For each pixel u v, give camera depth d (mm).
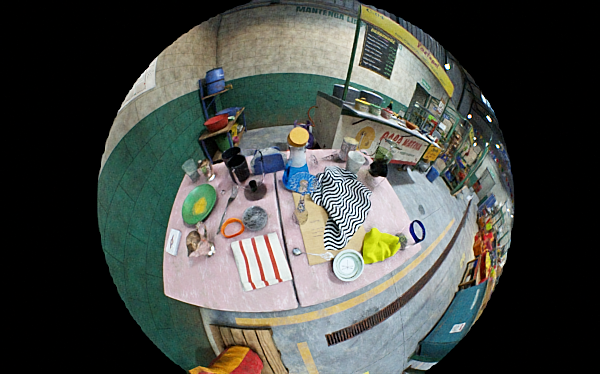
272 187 471
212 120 1105
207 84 721
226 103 1519
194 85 568
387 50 273
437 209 1498
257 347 419
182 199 393
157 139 377
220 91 921
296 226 395
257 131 2149
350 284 302
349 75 574
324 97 1044
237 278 281
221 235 345
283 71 1319
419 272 899
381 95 1848
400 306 711
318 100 1204
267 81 1427
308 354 468
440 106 616
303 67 1305
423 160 1952
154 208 424
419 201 1530
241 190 451
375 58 386
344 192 470
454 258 918
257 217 366
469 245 1012
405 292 788
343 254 342
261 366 252
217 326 452
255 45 699
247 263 305
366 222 423
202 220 361
